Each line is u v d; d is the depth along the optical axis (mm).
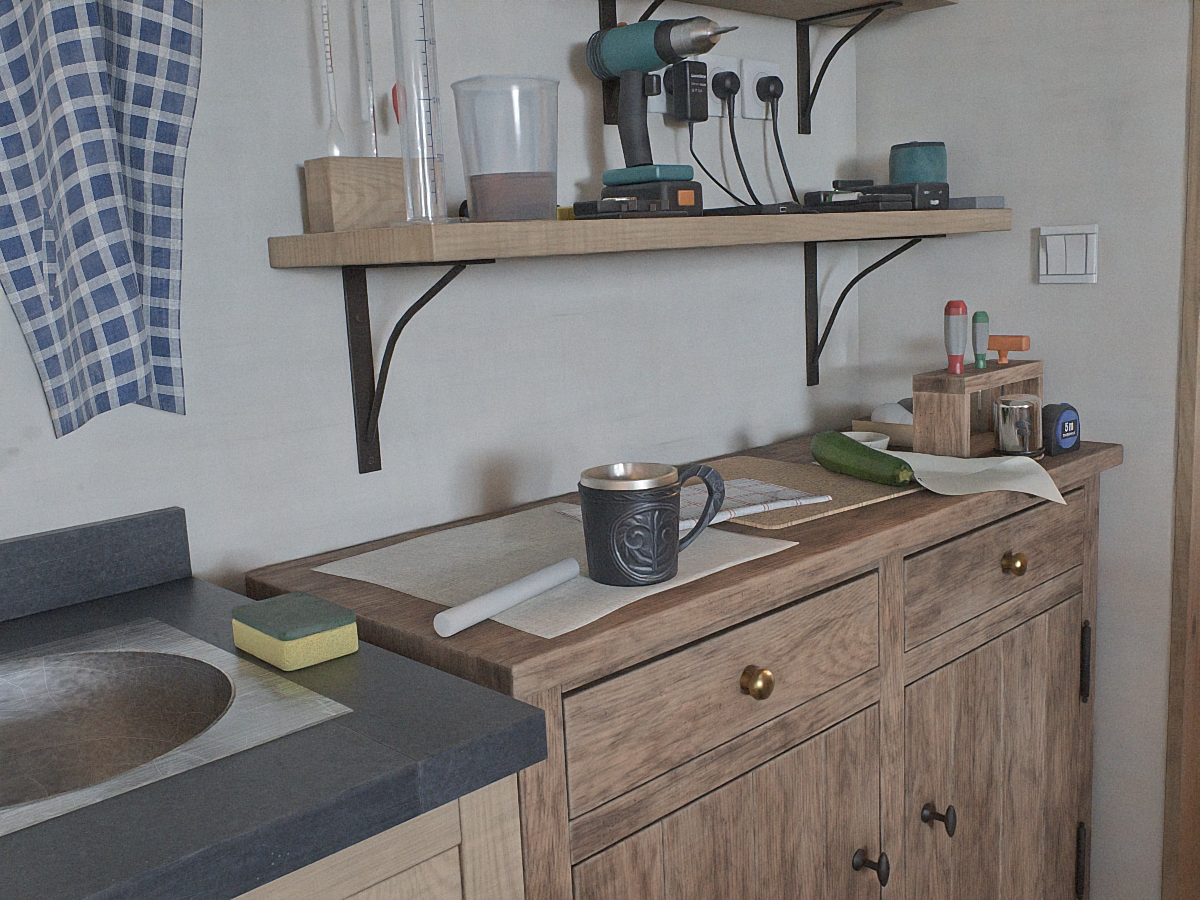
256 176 1192
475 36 1367
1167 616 1669
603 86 1511
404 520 1358
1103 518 1715
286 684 849
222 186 1168
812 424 1901
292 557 1260
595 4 1493
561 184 1480
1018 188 1731
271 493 1236
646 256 1598
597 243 1135
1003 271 1768
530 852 960
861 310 1958
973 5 1738
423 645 981
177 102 1014
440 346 1371
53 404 1036
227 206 1174
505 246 1056
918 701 1378
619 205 1249
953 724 1442
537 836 964
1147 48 1573
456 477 1405
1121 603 1715
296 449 1252
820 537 1235
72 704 942
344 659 901
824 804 1258
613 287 1560
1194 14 1522
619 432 1592
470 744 741
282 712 797
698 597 1048
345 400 1288
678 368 1663
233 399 1196
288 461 1246
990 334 1798
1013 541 1511
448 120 1351
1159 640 1683
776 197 1784
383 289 1310
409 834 741
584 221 1121
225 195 1171
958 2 1704
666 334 1640
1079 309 1693
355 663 891
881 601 1301
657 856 1072
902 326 1907
